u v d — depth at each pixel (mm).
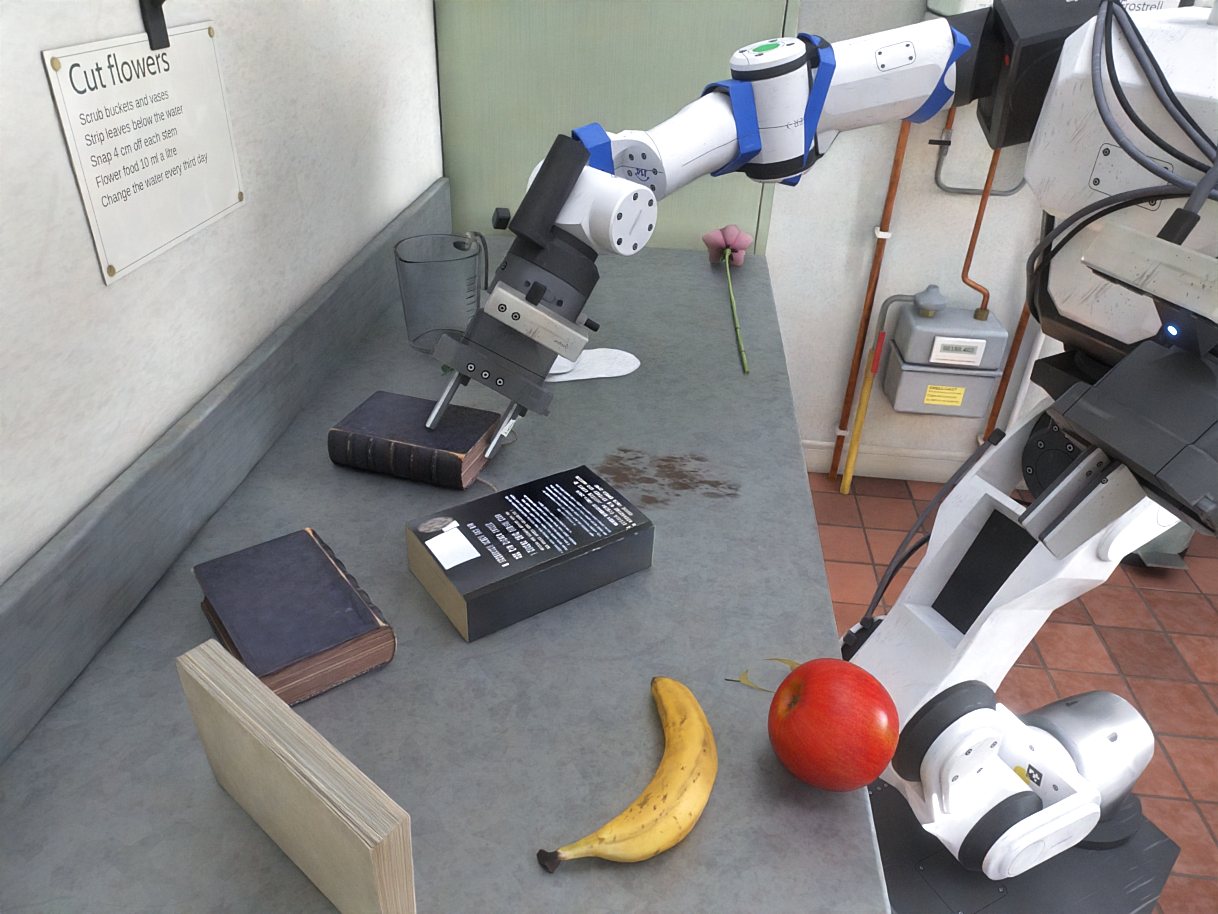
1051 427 936
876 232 2170
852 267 2253
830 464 2552
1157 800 1633
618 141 863
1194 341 461
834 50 922
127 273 653
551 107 1419
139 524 664
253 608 621
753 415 987
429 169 1410
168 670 619
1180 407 475
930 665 967
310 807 427
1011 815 1183
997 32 901
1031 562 912
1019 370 2361
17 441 560
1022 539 967
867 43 916
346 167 1064
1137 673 1918
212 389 793
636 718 602
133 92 644
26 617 552
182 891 482
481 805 537
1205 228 708
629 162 884
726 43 1350
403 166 1278
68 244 591
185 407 751
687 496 840
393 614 679
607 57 1374
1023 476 987
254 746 449
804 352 2384
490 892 490
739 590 724
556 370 1039
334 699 603
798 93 906
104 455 648
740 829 531
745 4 1320
